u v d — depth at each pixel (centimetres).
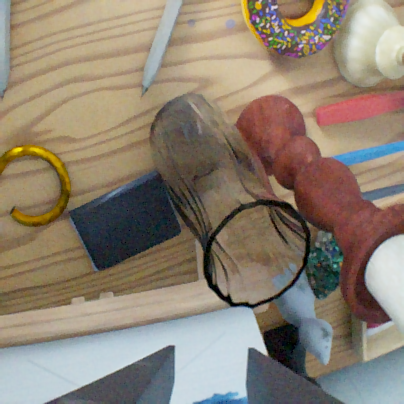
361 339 53.7
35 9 40.8
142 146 45.9
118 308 41.3
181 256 50.5
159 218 47.5
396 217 24.1
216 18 42.3
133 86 43.9
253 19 39.6
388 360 59.6
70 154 45.6
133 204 46.7
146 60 43.1
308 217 33.8
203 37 42.8
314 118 46.3
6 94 43.1
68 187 45.7
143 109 44.7
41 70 42.7
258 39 41.2
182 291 41.7
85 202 47.4
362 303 26.6
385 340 56.0
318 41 40.7
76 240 48.8
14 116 43.9
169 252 50.2
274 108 44.4
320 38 40.5
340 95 45.7
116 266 50.3
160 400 10.4
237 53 43.5
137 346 41.1
